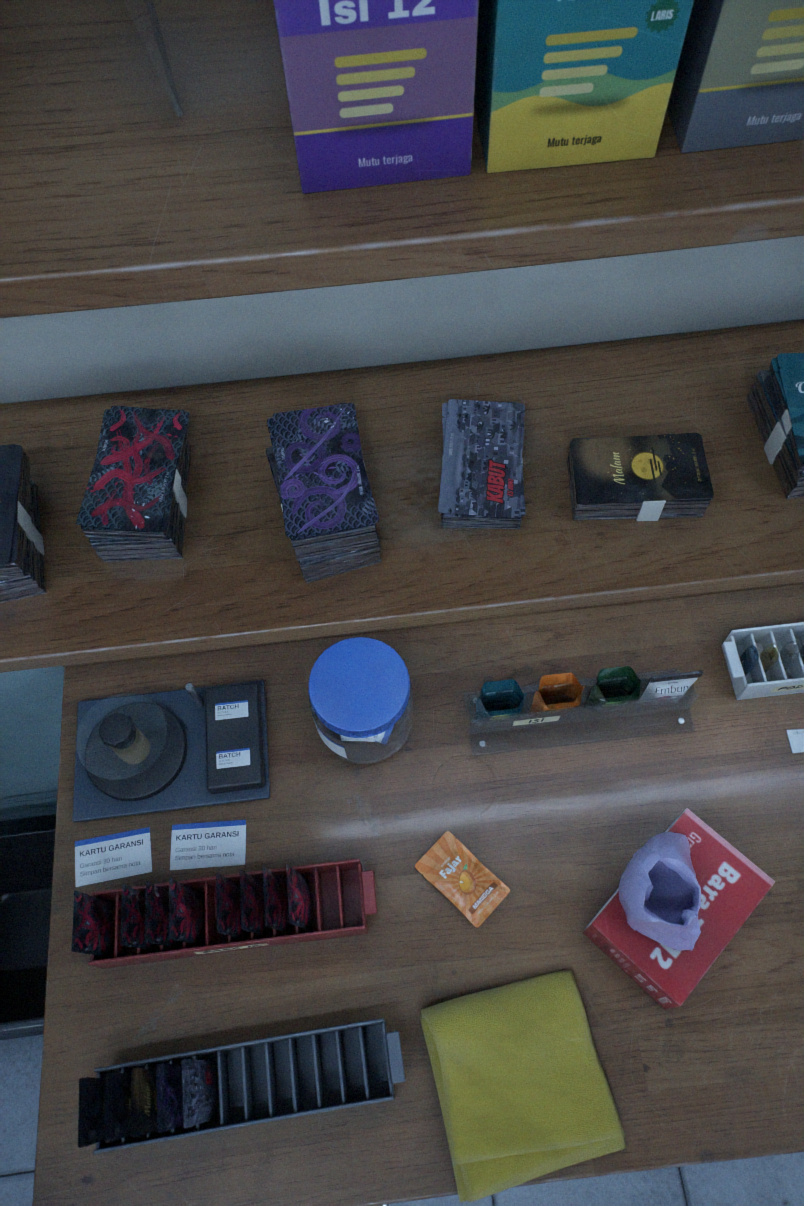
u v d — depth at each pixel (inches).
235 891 35.34
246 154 13.62
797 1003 35.01
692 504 23.83
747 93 12.70
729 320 26.97
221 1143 33.46
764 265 25.19
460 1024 33.60
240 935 35.51
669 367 26.61
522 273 24.40
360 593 23.74
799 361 24.61
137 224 13.06
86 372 25.85
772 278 25.67
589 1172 32.86
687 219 13.07
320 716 36.08
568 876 37.09
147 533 22.93
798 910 36.40
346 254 12.90
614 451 24.27
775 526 24.32
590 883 36.96
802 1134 33.24
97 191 13.35
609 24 11.62
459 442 24.76
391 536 24.44
